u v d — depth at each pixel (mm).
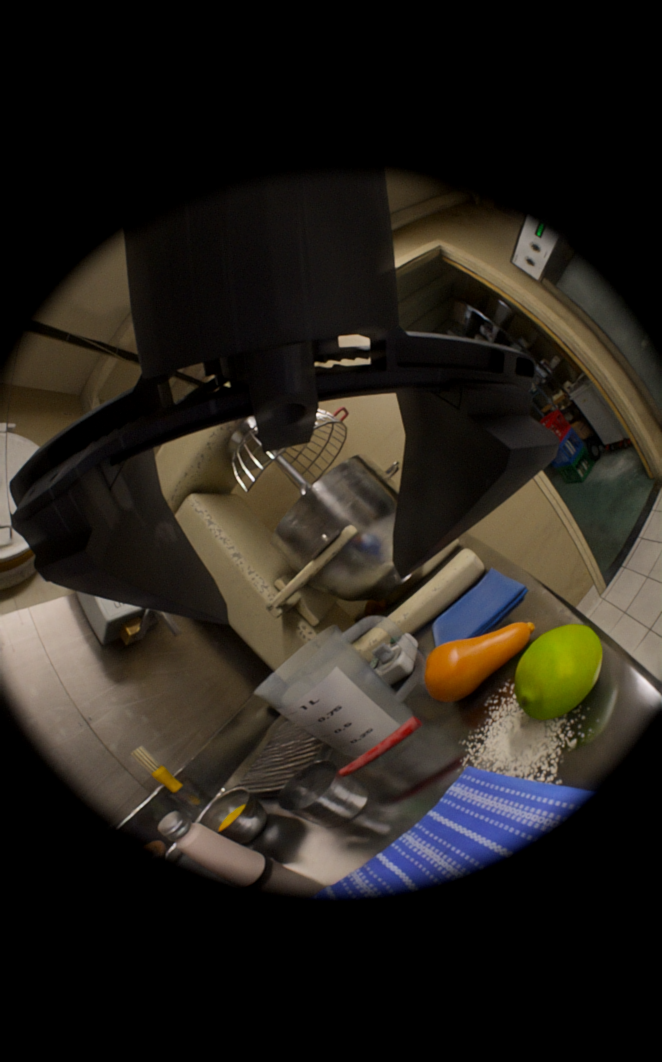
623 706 63
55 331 352
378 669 402
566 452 1985
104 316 568
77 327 488
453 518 81
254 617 677
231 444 687
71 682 265
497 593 361
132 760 250
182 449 677
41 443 479
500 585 370
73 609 377
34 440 449
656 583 518
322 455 1208
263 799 256
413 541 106
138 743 293
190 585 88
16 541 258
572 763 66
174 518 92
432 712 258
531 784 72
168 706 424
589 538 1320
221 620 104
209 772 338
